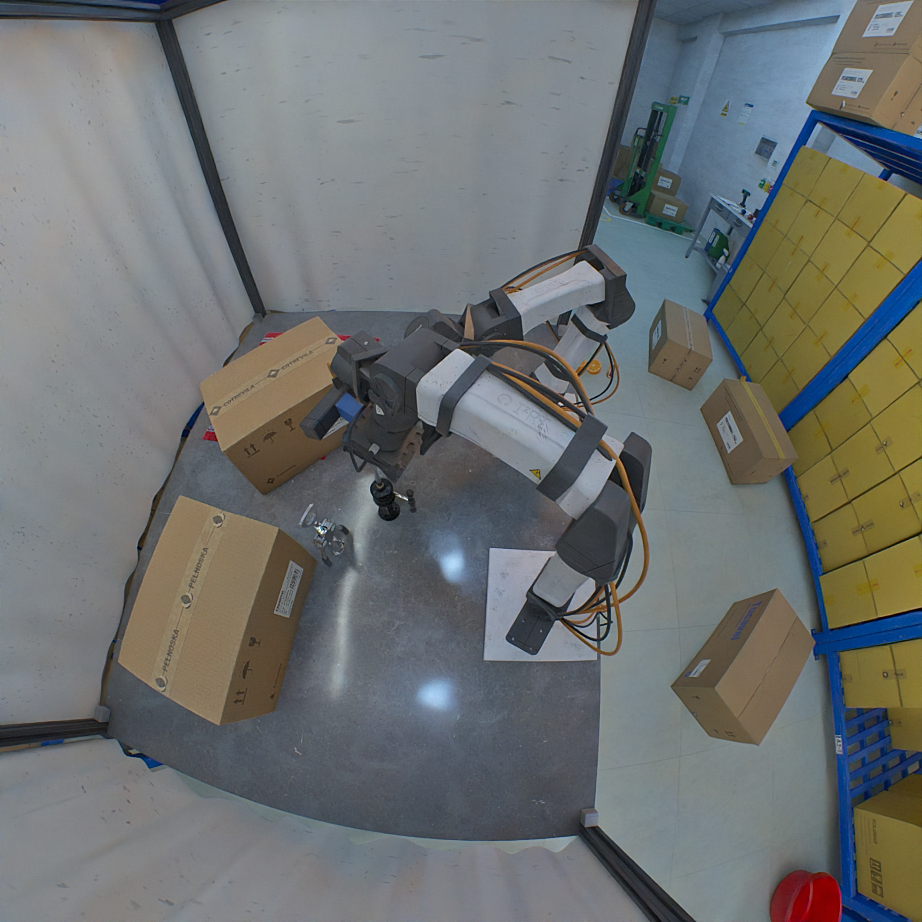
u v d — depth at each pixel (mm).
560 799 461
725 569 1456
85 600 461
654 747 1049
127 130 353
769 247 1640
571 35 381
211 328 871
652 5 281
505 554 703
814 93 805
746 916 553
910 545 771
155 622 407
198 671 382
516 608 648
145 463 671
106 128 312
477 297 1063
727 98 2416
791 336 1584
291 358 694
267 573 485
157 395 707
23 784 184
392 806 447
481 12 360
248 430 596
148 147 415
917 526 774
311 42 400
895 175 958
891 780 725
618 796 949
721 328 2323
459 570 692
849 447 1194
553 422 288
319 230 852
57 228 310
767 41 1519
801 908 510
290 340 726
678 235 3800
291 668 568
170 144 479
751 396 1677
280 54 407
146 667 368
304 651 588
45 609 361
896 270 784
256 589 459
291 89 487
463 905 259
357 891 258
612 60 412
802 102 1398
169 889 166
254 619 452
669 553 1500
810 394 1450
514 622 624
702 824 832
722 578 1432
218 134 548
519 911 243
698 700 1029
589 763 497
